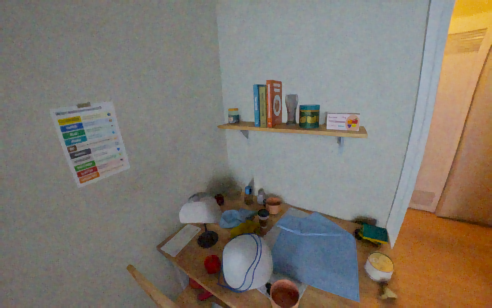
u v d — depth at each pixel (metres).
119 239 0.680
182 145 0.944
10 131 0.380
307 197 1.059
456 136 1.519
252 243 0.650
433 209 1.797
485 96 1.278
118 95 0.630
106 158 0.618
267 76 0.976
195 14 0.891
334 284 0.598
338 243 0.789
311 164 0.985
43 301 0.458
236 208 1.131
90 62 0.527
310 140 0.949
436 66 0.561
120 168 0.669
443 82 1.468
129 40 0.629
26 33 0.383
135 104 0.695
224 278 0.662
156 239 0.847
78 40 0.483
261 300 0.570
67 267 0.509
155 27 0.713
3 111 0.367
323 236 0.838
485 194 1.439
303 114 0.789
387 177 0.783
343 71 0.764
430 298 1.004
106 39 0.557
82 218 0.554
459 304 0.957
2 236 0.385
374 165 0.803
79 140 0.532
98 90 0.565
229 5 0.966
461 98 1.421
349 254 0.720
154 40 0.721
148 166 0.781
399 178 0.751
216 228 0.956
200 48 0.963
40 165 0.441
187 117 0.951
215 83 1.114
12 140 0.385
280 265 0.701
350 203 0.920
